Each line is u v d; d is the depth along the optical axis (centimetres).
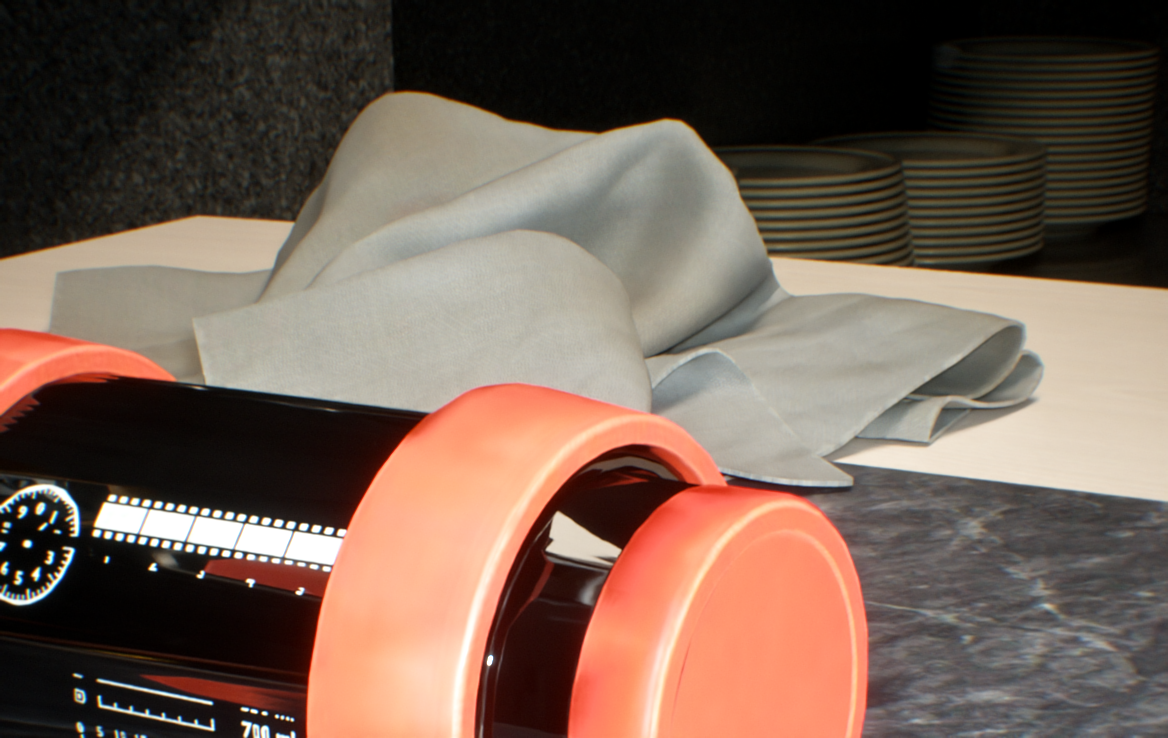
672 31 280.2
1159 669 42.9
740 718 30.3
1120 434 58.5
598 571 29.7
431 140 67.3
